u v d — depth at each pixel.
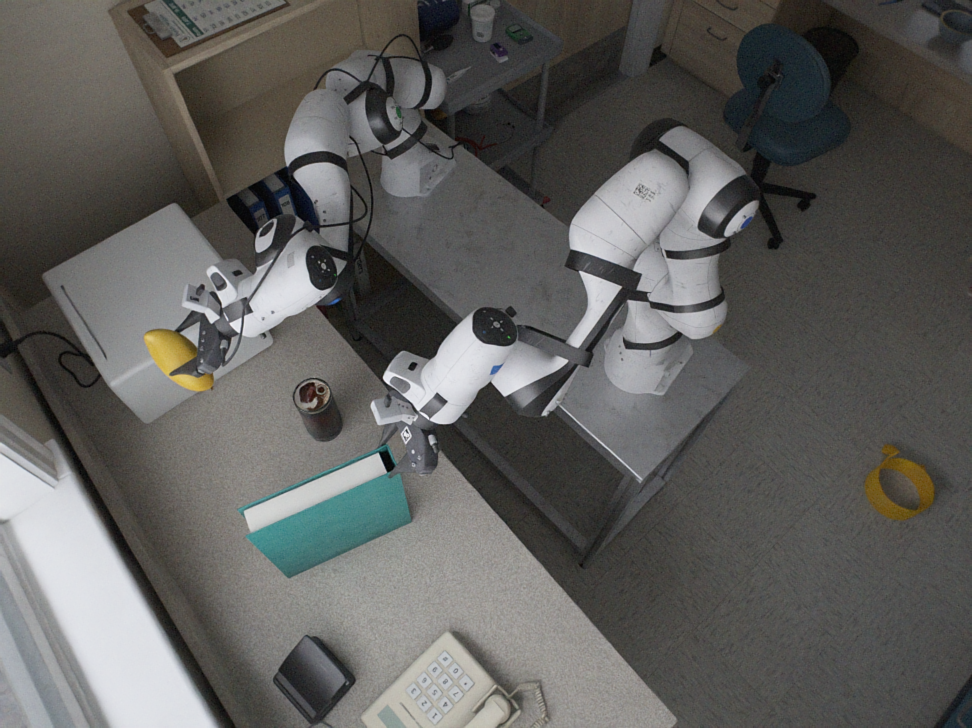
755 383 2.571
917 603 2.160
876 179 3.123
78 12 1.588
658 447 1.520
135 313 1.401
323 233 1.234
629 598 2.170
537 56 2.157
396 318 2.712
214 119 1.998
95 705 0.964
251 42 1.916
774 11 2.860
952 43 2.462
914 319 2.725
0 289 1.847
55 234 1.942
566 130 3.269
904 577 2.202
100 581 1.053
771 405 2.524
